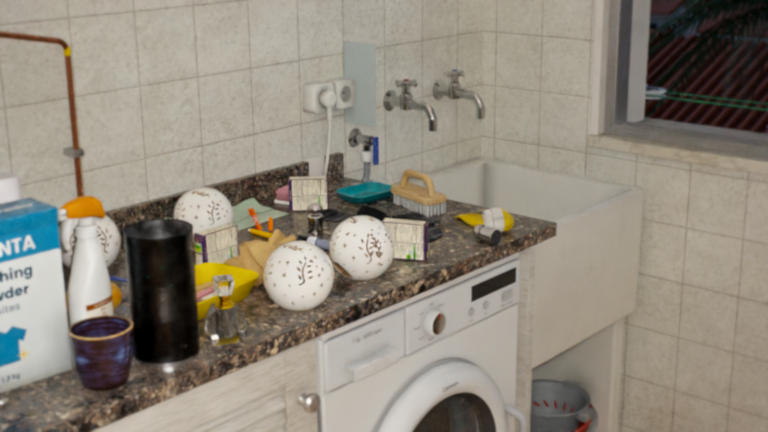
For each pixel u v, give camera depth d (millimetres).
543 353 2530
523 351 2375
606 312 2728
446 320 2096
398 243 2058
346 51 2622
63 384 1550
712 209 2690
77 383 1553
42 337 1556
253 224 2296
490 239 2135
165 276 1564
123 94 2175
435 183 2908
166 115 2265
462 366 2155
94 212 1657
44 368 1568
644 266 2854
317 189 2381
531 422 2803
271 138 2502
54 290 1555
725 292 2715
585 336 2669
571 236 2524
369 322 1963
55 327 1568
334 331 1888
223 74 2360
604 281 2688
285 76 2500
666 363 2874
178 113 2287
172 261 1563
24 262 1513
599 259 2647
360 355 1950
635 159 2803
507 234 2213
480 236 2156
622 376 2976
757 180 2596
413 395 2051
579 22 2825
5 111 1988
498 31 3001
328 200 2396
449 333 2146
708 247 2720
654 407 2928
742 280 2678
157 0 2196
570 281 2561
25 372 1547
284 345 1729
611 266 2701
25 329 1534
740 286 2685
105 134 2160
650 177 2786
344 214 2356
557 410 2955
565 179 2901
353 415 1972
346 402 1950
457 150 3046
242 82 2405
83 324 1557
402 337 2034
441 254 2094
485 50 3045
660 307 2849
